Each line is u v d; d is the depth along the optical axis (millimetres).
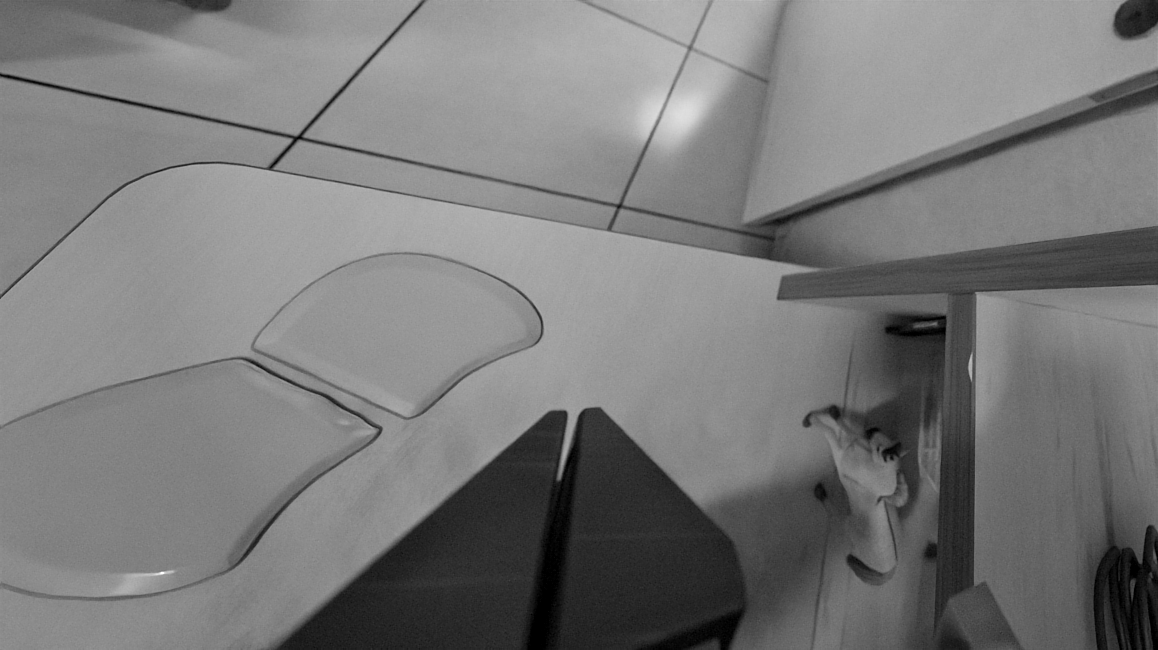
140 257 178
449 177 729
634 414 268
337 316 204
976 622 82
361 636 51
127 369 169
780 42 1249
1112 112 496
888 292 245
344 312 206
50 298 164
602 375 264
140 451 165
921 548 366
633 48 999
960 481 167
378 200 226
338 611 53
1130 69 378
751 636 272
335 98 674
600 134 899
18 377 156
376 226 223
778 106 1085
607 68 948
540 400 242
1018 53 491
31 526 149
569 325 261
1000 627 83
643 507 79
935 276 221
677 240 934
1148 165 440
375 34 724
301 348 195
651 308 291
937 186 686
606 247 285
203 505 169
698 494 277
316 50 675
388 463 203
